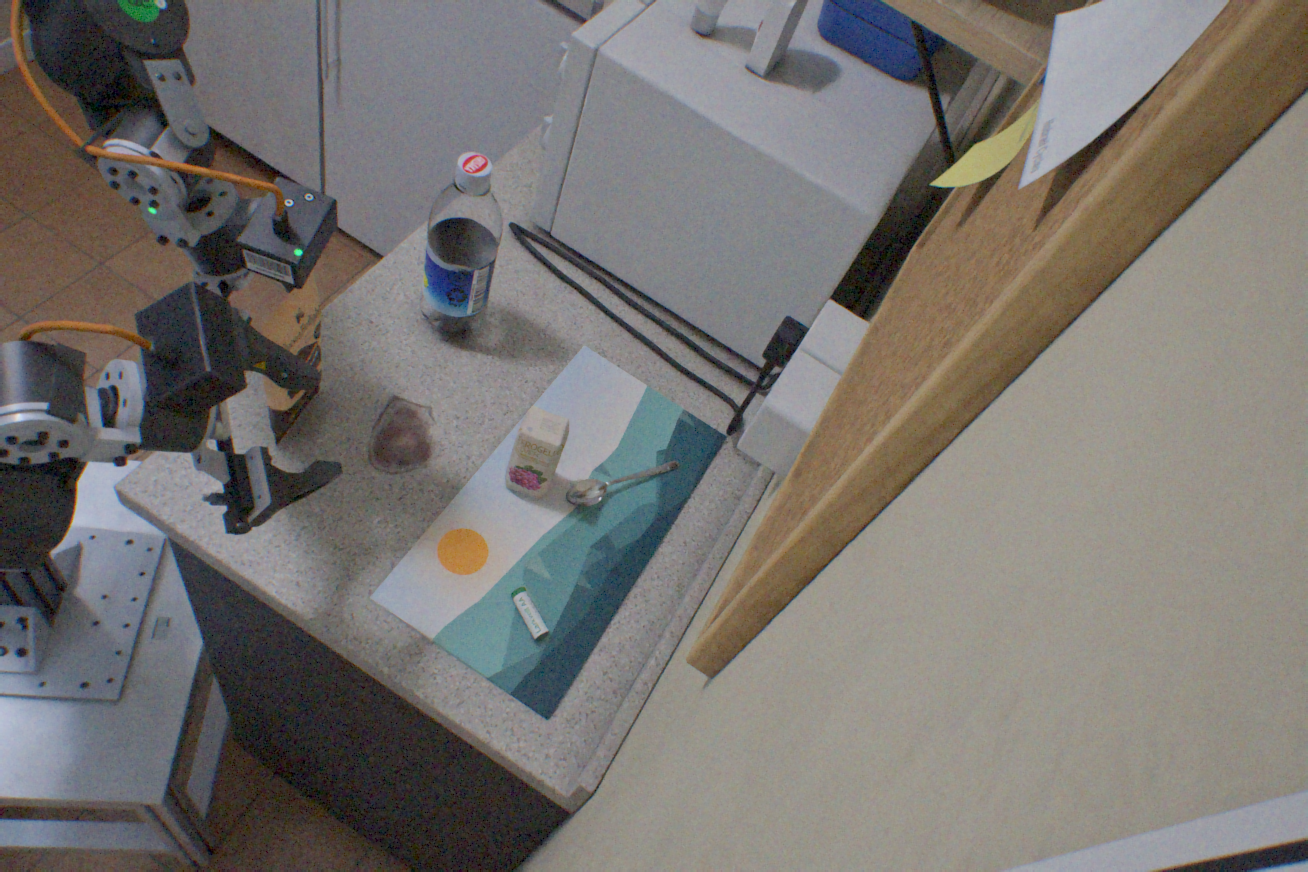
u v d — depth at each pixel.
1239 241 0.175
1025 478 0.210
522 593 0.835
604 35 0.906
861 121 0.946
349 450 0.885
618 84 0.906
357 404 0.915
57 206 2.014
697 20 0.937
